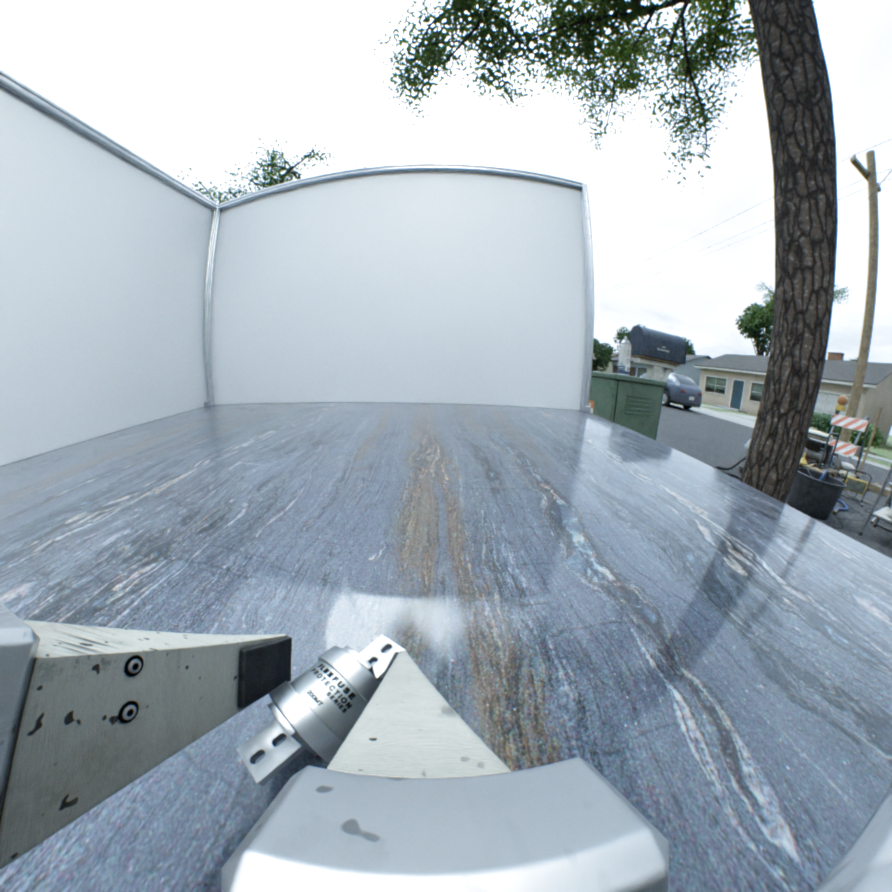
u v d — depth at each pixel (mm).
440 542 179
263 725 52
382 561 156
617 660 82
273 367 754
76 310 256
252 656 53
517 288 695
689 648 76
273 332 724
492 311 715
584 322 715
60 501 126
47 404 226
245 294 684
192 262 562
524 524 200
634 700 62
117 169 225
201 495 202
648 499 228
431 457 344
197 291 621
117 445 309
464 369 760
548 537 182
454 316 720
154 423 494
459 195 614
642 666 76
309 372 761
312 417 565
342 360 752
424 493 249
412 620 114
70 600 58
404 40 802
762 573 102
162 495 187
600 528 188
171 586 98
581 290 688
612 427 562
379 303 709
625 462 336
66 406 268
